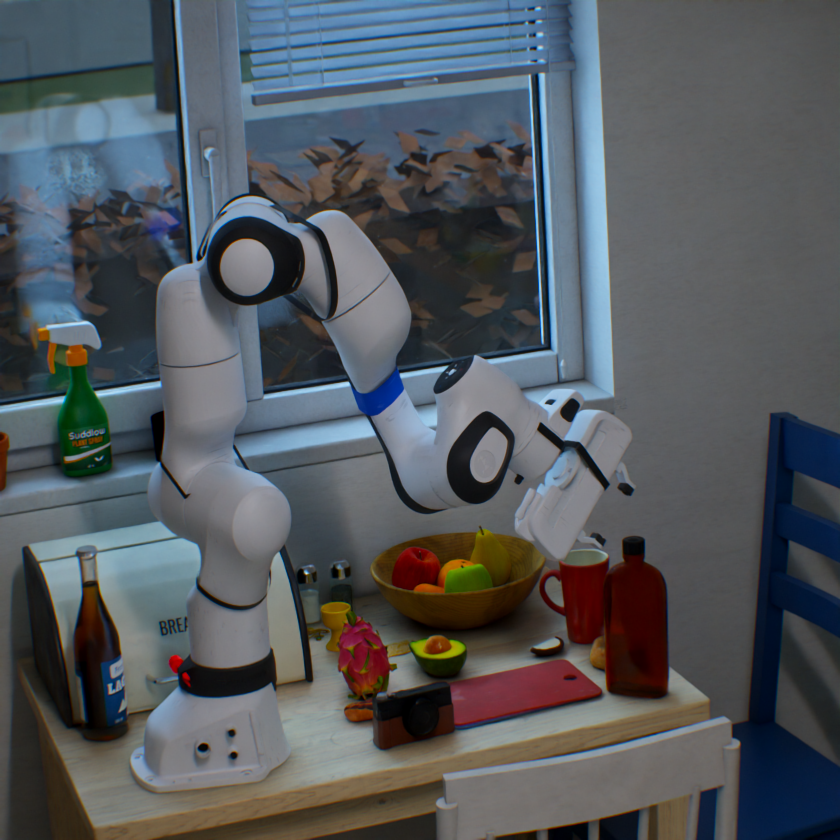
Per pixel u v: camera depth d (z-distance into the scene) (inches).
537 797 102.32
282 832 116.91
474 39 140.32
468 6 140.32
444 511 143.22
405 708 119.05
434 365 147.21
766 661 146.02
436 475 114.61
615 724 120.38
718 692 153.08
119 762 119.37
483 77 141.00
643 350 145.48
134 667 125.32
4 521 133.71
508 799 102.06
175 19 135.74
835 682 156.24
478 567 133.47
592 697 123.62
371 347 111.95
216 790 115.27
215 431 113.08
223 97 137.46
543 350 149.58
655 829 124.09
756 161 145.31
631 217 143.17
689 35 141.80
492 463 114.23
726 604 151.75
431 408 145.55
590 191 144.60
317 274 110.87
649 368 145.91
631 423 146.33
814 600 140.63
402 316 112.28
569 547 118.64
